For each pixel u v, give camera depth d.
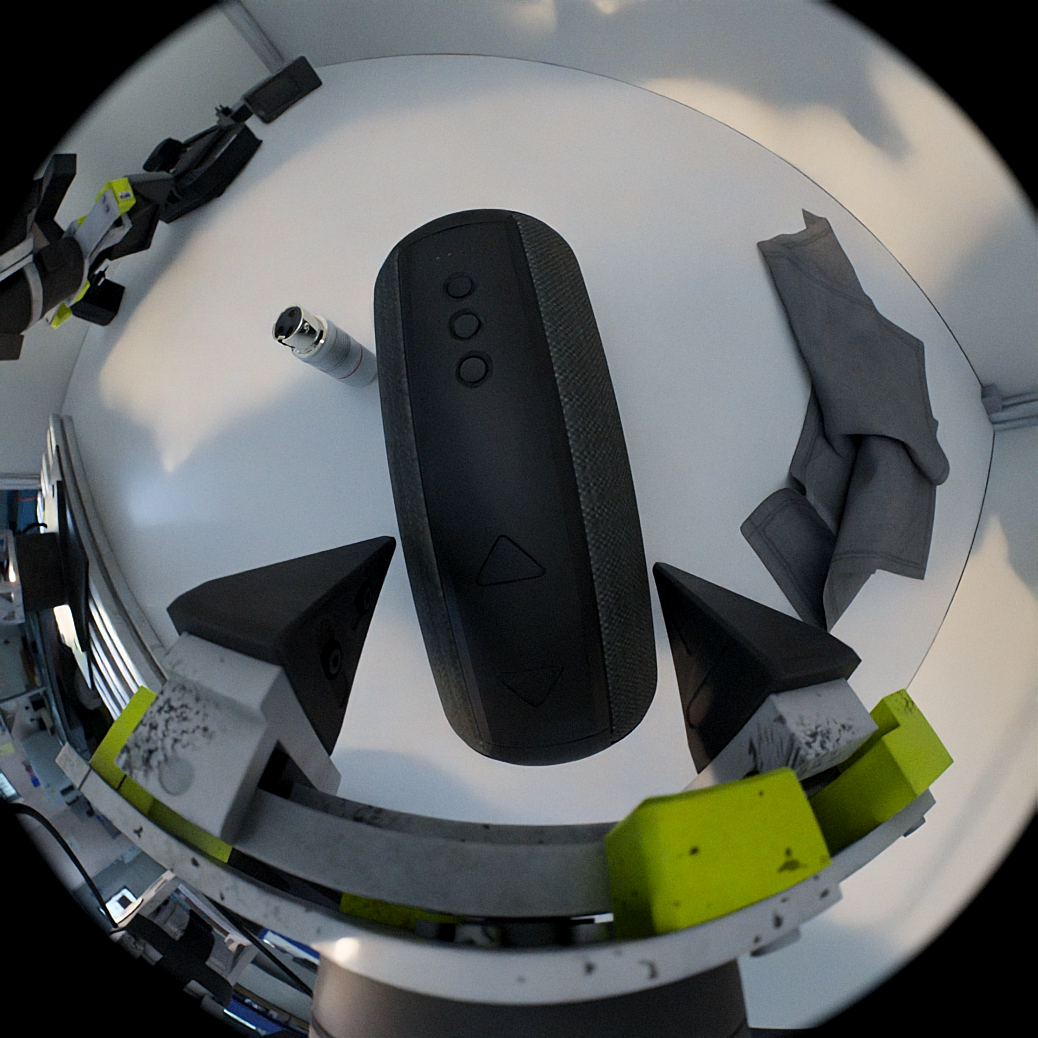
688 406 0.148
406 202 0.156
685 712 0.070
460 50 0.141
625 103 0.140
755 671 0.051
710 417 0.147
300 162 0.163
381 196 0.157
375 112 0.156
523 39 0.117
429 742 0.164
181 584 0.179
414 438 0.086
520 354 0.079
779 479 0.145
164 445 0.178
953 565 0.129
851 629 0.142
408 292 0.082
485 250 0.078
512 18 0.093
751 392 0.145
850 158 0.086
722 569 0.149
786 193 0.133
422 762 0.165
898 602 0.137
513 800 0.162
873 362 0.124
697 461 0.148
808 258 0.130
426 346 0.081
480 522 0.079
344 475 0.163
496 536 0.079
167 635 0.185
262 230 0.166
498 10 0.084
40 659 0.539
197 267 0.174
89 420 0.198
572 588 0.080
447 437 0.080
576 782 0.158
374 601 0.083
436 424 0.081
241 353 0.168
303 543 0.166
